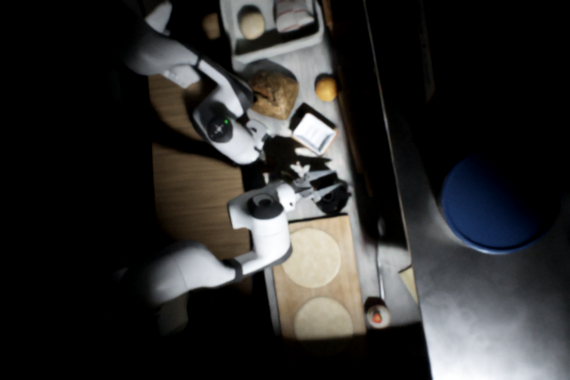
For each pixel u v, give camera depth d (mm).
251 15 1285
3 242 1778
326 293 1229
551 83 629
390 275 1209
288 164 1289
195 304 1512
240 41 1337
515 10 682
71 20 878
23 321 1819
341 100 1217
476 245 560
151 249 2372
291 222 1280
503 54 571
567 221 640
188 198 1546
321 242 1235
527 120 671
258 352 2209
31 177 1959
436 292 690
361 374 1232
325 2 1118
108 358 2315
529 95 672
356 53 1258
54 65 2355
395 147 715
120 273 863
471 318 677
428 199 699
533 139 668
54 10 878
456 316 682
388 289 1208
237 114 1041
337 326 1214
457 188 571
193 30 1570
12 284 1785
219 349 2257
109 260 865
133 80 2443
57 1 876
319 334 1225
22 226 1862
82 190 2288
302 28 1272
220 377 2249
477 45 579
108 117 2470
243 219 990
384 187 1223
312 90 1283
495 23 575
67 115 2274
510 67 569
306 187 1105
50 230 2016
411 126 710
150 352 2346
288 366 1245
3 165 1844
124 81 2456
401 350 1193
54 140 2146
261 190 1060
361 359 1199
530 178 551
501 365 664
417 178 705
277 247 985
